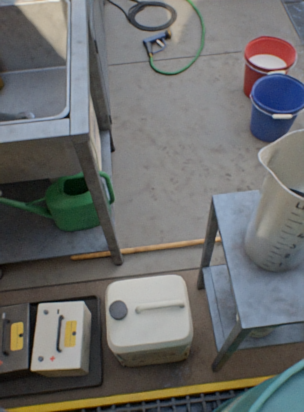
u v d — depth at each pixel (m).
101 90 1.687
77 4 1.250
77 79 1.059
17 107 1.376
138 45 2.523
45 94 1.407
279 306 0.870
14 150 1.076
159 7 2.741
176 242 1.726
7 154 1.088
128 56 2.468
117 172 1.982
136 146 2.069
